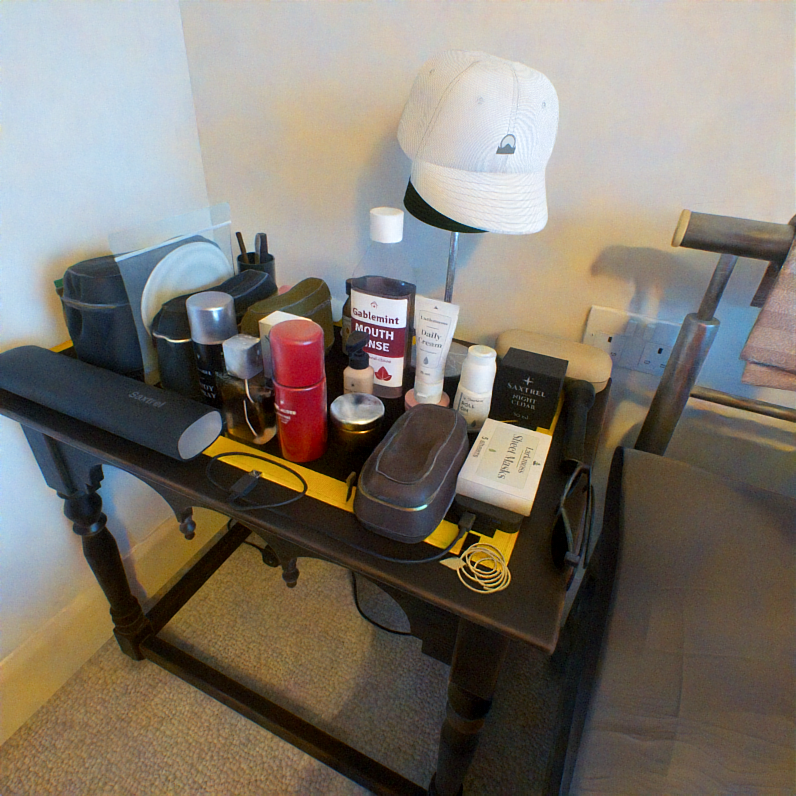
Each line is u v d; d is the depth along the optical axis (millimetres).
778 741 351
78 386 583
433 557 457
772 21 532
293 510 503
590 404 650
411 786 777
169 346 605
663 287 698
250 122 843
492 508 495
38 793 798
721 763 348
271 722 841
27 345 728
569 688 722
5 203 654
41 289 724
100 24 699
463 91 492
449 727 598
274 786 822
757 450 751
